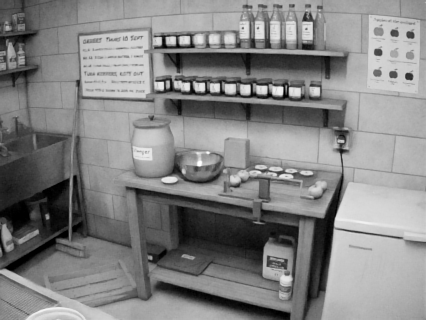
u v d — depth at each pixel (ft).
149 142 7.354
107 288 8.796
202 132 8.767
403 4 6.262
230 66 8.058
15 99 10.469
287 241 7.937
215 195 6.763
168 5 8.223
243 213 6.834
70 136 10.430
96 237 11.196
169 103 8.908
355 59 6.974
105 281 9.084
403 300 5.758
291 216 6.470
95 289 8.739
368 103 7.106
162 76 8.250
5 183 8.310
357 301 6.119
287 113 7.843
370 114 7.148
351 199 6.530
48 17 9.724
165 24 8.386
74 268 9.608
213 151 8.787
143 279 8.233
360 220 5.768
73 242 10.206
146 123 7.407
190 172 7.103
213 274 8.284
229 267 8.534
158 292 8.734
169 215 9.357
